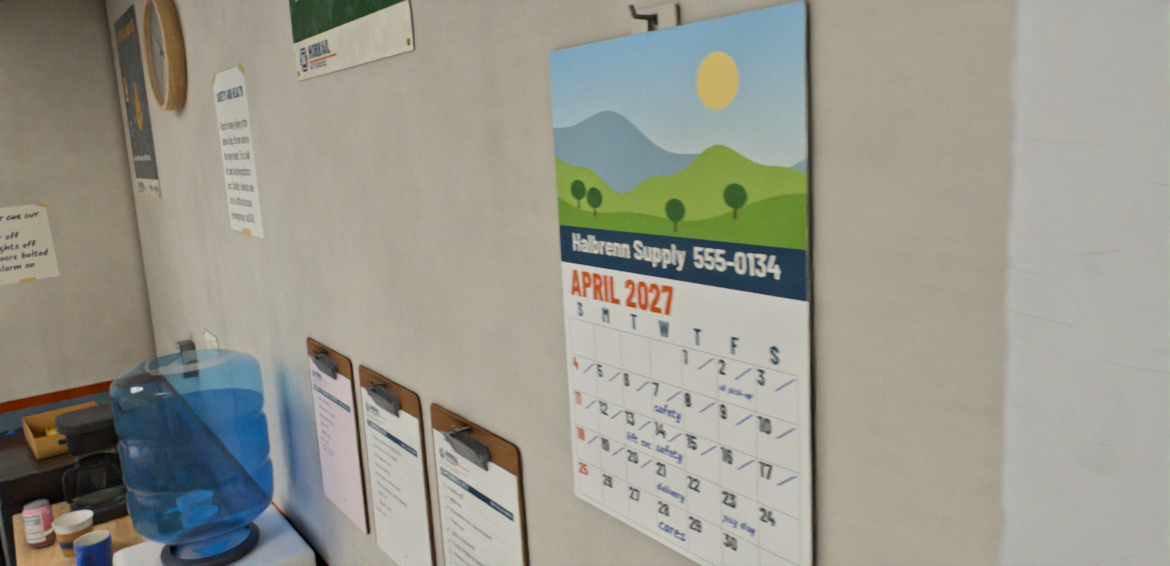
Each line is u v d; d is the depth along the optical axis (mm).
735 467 631
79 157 2929
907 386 507
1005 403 306
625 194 695
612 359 742
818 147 535
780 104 549
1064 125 276
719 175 603
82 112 2923
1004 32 430
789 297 565
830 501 569
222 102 1775
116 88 2983
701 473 664
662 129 647
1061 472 293
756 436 609
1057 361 288
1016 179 291
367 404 1288
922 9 465
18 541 2175
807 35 530
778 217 564
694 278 640
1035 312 292
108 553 1968
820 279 549
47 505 2140
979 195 453
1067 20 270
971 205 458
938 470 497
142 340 3108
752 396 607
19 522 2290
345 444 1406
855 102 508
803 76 531
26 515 2107
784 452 588
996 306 454
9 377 2856
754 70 563
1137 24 255
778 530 603
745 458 621
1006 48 430
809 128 539
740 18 567
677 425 681
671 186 647
